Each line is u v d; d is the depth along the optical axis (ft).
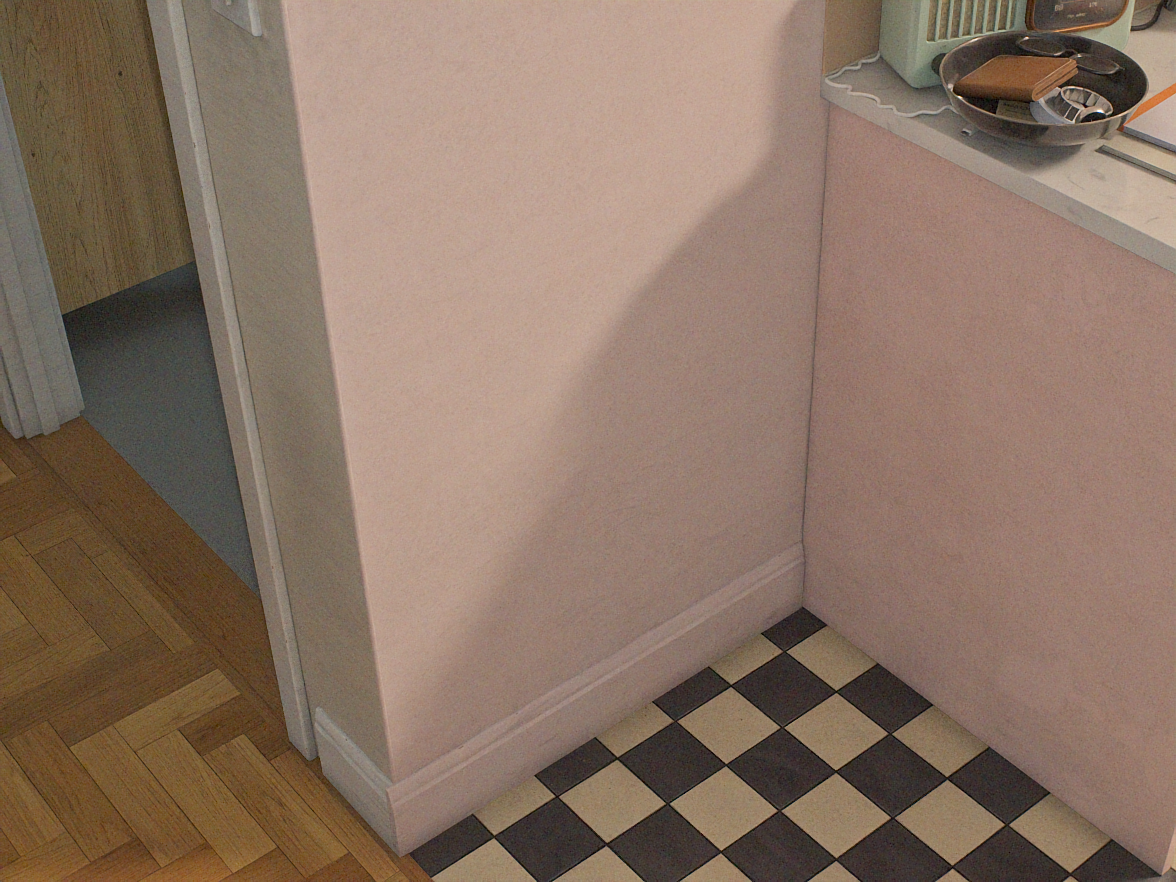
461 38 5.918
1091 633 7.367
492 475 7.078
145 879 7.789
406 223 6.154
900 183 7.155
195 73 6.145
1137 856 7.729
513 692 7.865
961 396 7.399
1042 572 7.453
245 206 6.281
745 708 8.495
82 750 8.389
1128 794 7.605
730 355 7.699
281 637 7.829
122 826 8.026
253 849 7.906
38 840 7.973
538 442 7.161
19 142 10.012
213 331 6.902
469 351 6.657
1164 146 6.599
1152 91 7.013
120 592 9.240
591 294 6.939
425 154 6.060
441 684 7.510
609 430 7.414
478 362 6.716
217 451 10.141
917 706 8.474
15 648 8.936
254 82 5.794
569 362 7.048
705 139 6.930
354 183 5.923
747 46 6.828
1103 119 6.380
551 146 6.420
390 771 7.585
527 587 7.568
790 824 7.939
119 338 11.051
